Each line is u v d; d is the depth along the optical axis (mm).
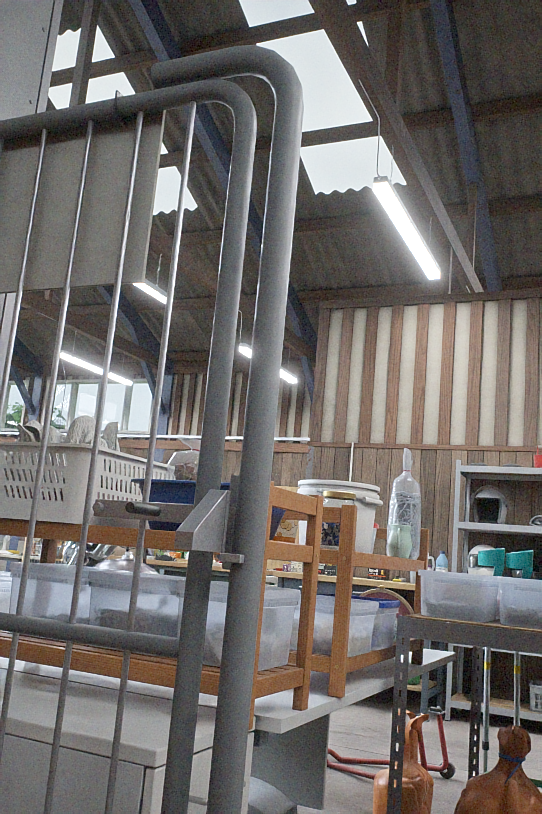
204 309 11102
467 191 8269
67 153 1236
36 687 1458
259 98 7859
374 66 4482
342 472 6467
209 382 999
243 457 953
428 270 5962
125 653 976
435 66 7133
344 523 1716
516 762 2193
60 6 2206
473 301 6325
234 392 11703
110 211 1173
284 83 1045
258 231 9058
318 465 6567
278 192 1013
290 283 9928
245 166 1054
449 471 6107
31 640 1508
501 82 7128
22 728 1185
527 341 6079
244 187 1049
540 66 6911
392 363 6496
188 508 984
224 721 888
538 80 7008
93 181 1200
